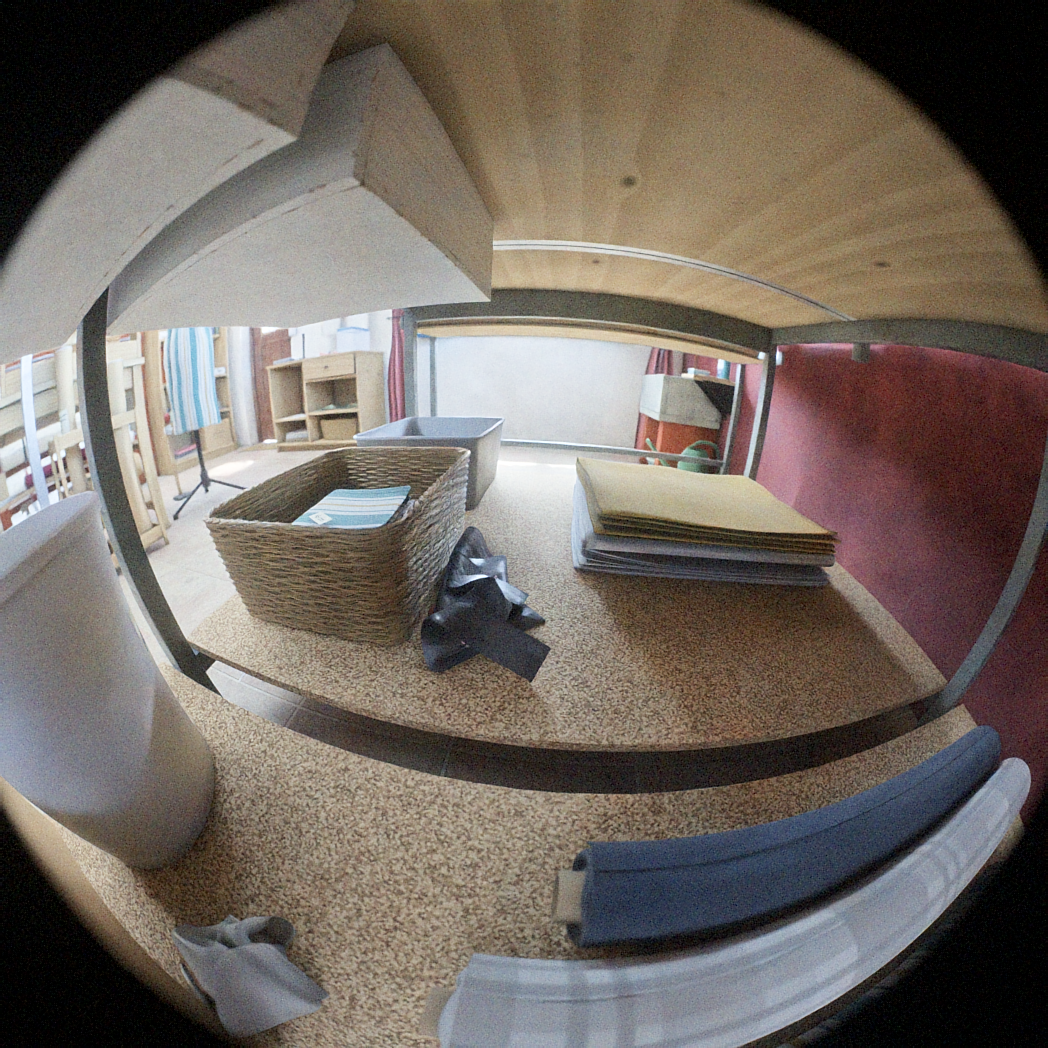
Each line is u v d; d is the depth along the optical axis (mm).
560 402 2561
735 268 512
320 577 384
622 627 498
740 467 1504
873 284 292
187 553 950
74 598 90
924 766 130
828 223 213
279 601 417
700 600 559
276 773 244
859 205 137
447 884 182
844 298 416
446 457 734
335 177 122
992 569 228
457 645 421
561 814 249
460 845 218
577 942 117
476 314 1036
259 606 436
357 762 281
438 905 163
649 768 448
